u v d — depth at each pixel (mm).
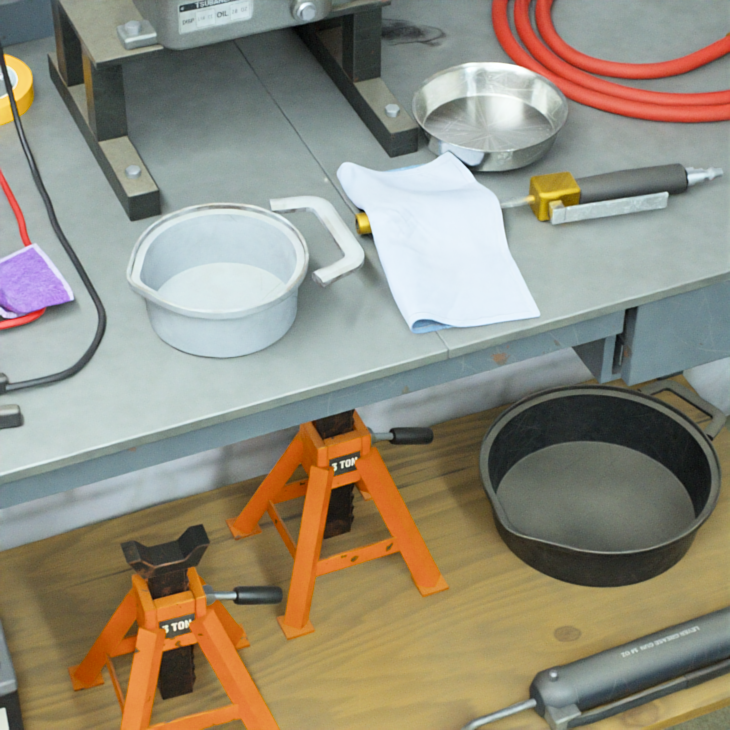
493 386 2689
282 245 1727
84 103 1912
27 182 1866
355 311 1728
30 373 1664
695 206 1846
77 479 1628
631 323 1802
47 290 1711
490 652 2345
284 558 2455
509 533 2379
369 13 1896
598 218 1831
